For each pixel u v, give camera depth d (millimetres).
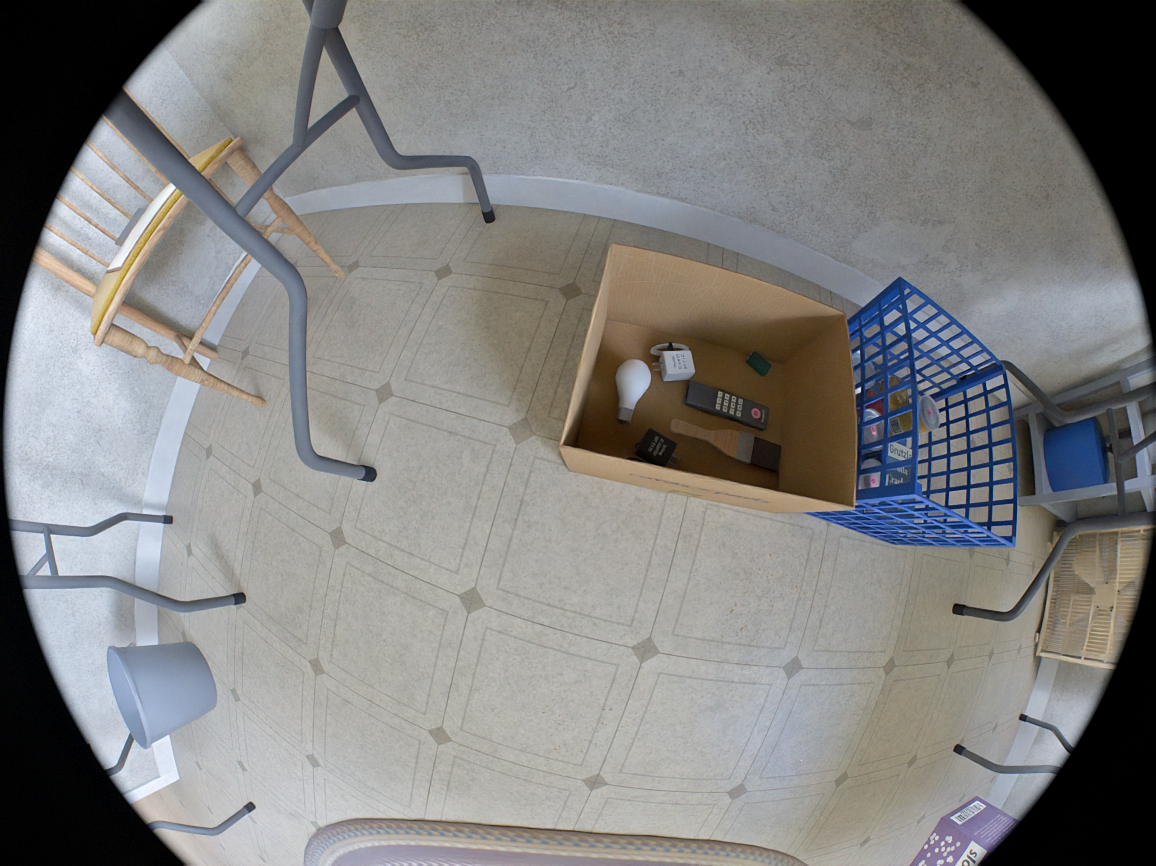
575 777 402
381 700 433
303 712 411
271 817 295
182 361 330
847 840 288
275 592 474
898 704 391
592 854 341
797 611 466
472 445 541
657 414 541
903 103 183
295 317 286
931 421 422
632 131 437
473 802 382
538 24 256
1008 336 386
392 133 479
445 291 617
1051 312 241
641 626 471
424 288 621
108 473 308
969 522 225
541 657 461
